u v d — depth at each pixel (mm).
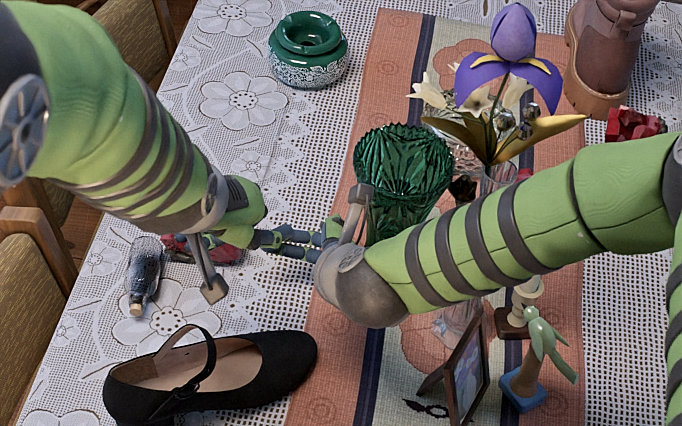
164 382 1059
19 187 1314
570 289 1208
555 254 758
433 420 1077
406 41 1510
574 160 754
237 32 1504
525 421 1081
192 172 664
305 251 1150
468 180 1116
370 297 886
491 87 1451
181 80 1424
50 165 446
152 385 1053
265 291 1182
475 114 860
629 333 1170
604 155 711
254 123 1373
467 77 849
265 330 1145
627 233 698
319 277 988
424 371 1118
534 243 760
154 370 1057
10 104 351
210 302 781
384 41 1507
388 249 870
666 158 668
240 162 1321
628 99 1456
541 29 1554
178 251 1187
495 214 781
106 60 469
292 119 1382
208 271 796
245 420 1065
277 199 1281
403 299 885
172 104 1389
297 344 1094
